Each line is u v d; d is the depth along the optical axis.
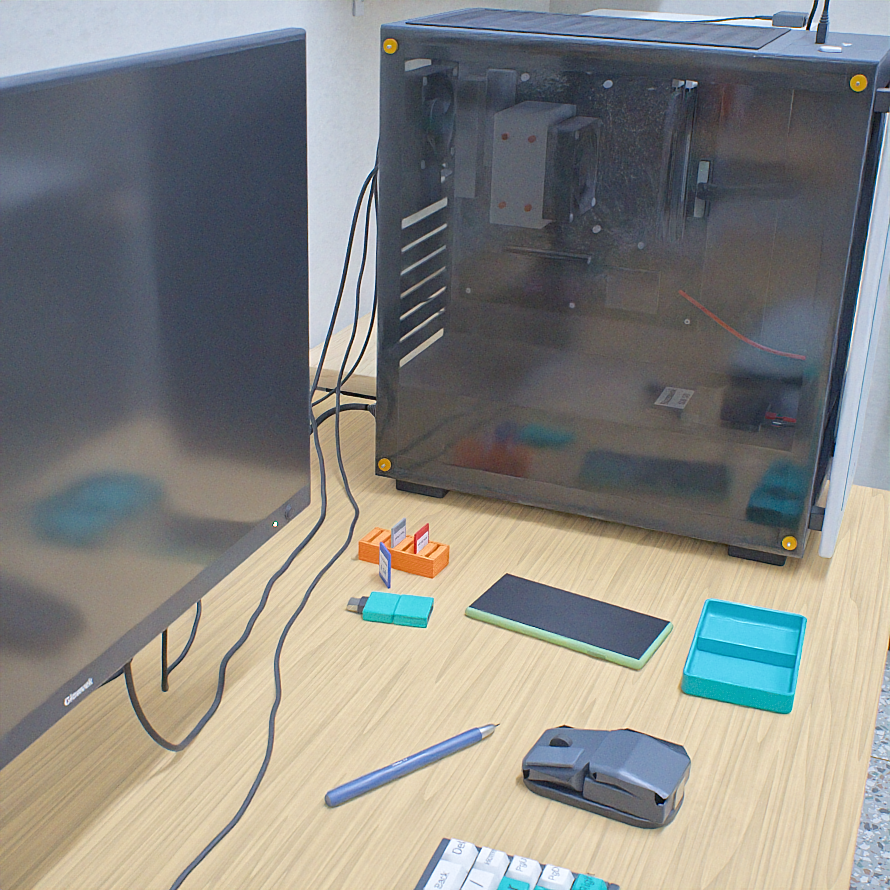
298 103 0.803
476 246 1.314
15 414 0.601
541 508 1.240
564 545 1.171
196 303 0.732
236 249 0.763
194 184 0.709
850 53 1.001
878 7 2.054
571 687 0.964
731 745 0.904
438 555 1.109
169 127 0.677
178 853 0.787
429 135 1.175
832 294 1.034
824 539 1.109
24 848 0.787
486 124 1.251
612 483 1.174
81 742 0.884
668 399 1.186
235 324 0.777
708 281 1.248
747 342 1.246
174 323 0.714
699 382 1.252
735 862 0.795
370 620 1.039
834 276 1.029
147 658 0.981
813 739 0.914
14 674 0.634
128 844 0.793
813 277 1.236
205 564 0.793
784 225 1.229
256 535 0.852
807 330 1.256
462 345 1.330
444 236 1.308
